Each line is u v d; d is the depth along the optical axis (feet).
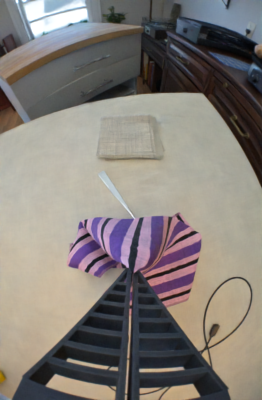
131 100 1.367
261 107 1.020
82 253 0.854
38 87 1.613
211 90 1.688
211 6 1.520
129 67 2.411
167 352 0.166
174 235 0.888
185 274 0.848
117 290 0.353
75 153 1.167
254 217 0.978
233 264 0.881
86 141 1.202
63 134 1.240
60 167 1.131
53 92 1.860
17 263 0.904
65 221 1.000
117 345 0.205
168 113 1.301
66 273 0.893
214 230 0.961
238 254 0.900
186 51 1.726
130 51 2.073
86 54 1.663
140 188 1.063
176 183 1.071
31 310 0.800
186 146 1.174
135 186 1.068
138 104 1.344
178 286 0.842
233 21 1.407
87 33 1.546
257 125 1.201
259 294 0.789
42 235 0.970
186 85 2.203
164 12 3.170
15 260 0.911
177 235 0.910
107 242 0.610
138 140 1.141
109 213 1.013
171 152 1.154
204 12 1.845
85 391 0.579
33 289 0.851
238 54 1.600
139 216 1.003
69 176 1.104
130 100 1.367
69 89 2.016
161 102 1.357
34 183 1.095
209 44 1.458
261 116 1.086
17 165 1.158
